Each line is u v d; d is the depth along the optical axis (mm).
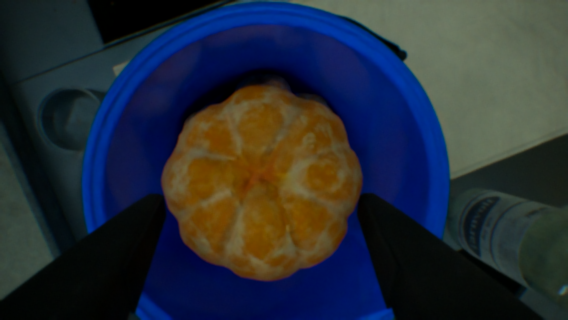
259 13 274
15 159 484
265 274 120
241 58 375
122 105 275
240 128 118
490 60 561
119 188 310
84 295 89
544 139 578
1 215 1384
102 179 279
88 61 524
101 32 525
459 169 572
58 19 516
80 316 83
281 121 119
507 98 568
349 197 123
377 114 360
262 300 372
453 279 97
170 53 275
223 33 284
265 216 112
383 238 116
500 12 556
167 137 427
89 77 525
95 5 544
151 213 127
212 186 115
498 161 577
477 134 569
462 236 447
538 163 582
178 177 119
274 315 345
